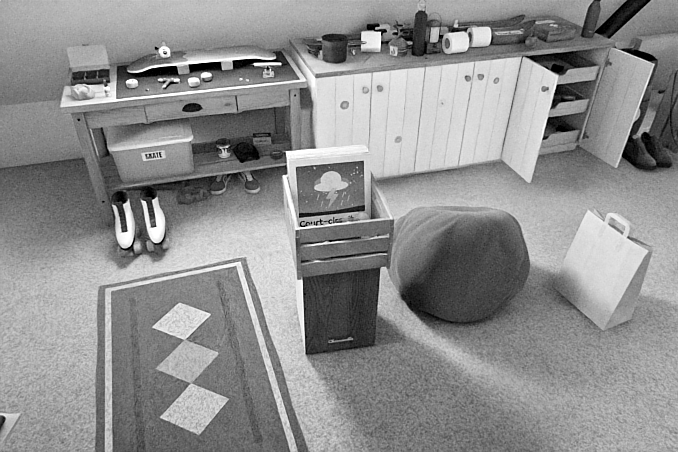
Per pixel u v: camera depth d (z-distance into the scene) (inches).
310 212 82.90
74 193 128.53
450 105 126.00
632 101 127.99
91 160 109.10
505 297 93.87
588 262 95.79
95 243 113.39
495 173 138.18
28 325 94.76
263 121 151.86
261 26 123.47
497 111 131.10
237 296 100.83
